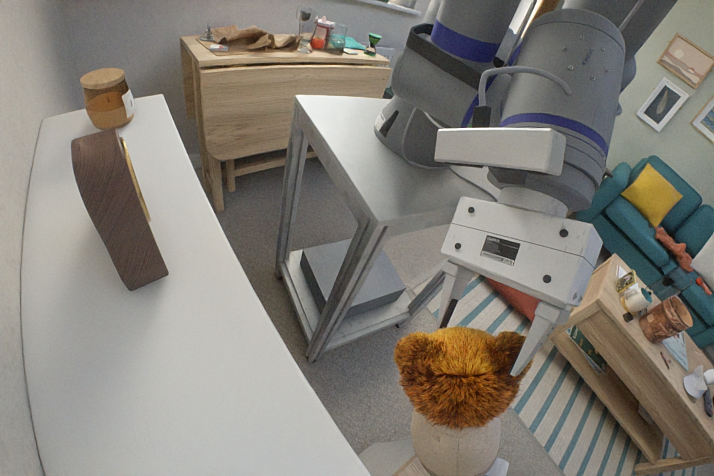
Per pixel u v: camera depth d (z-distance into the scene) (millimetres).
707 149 1506
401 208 447
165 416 209
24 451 137
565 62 180
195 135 1350
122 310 255
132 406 205
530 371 1161
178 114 1212
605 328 948
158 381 226
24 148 316
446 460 229
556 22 187
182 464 189
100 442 176
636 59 1731
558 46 184
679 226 1707
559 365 1215
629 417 961
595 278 1205
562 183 183
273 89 942
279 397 249
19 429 144
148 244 260
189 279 301
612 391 1042
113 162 214
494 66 317
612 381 1080
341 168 487
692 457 664
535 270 193
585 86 174
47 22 470
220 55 789
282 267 1062
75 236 288
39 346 203
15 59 298
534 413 1026
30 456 140
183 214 355
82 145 211
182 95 1158
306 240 1350
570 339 1194
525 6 2047
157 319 262
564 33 181
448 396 207
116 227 231
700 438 643
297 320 1084
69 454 160
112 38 807
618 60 173
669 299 810
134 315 257
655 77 1664
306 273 1018
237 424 223
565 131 179
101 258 283
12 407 149
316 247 1021
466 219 255
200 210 367
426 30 355
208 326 274
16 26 297
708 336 1293
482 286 1435
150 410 208
